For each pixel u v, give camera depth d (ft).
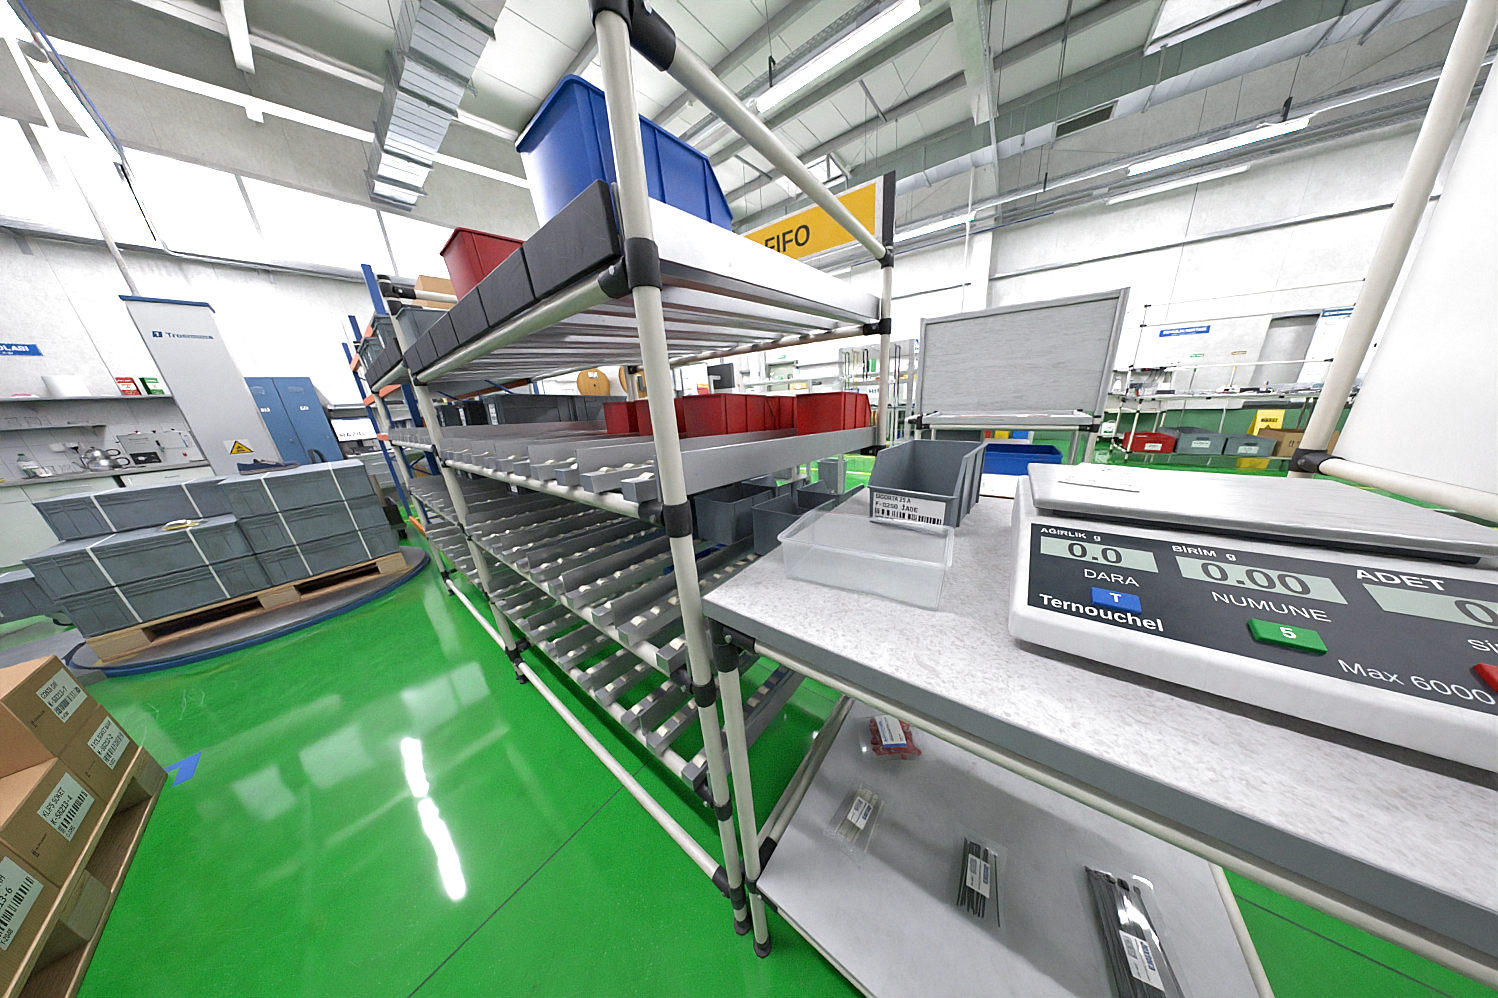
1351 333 1.627
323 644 5.680
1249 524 0.895
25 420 9.487
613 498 1.590
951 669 0.918
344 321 14.495
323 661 5.258
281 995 2.061
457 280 1.996
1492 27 1.217
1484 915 0.419
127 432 10.829
